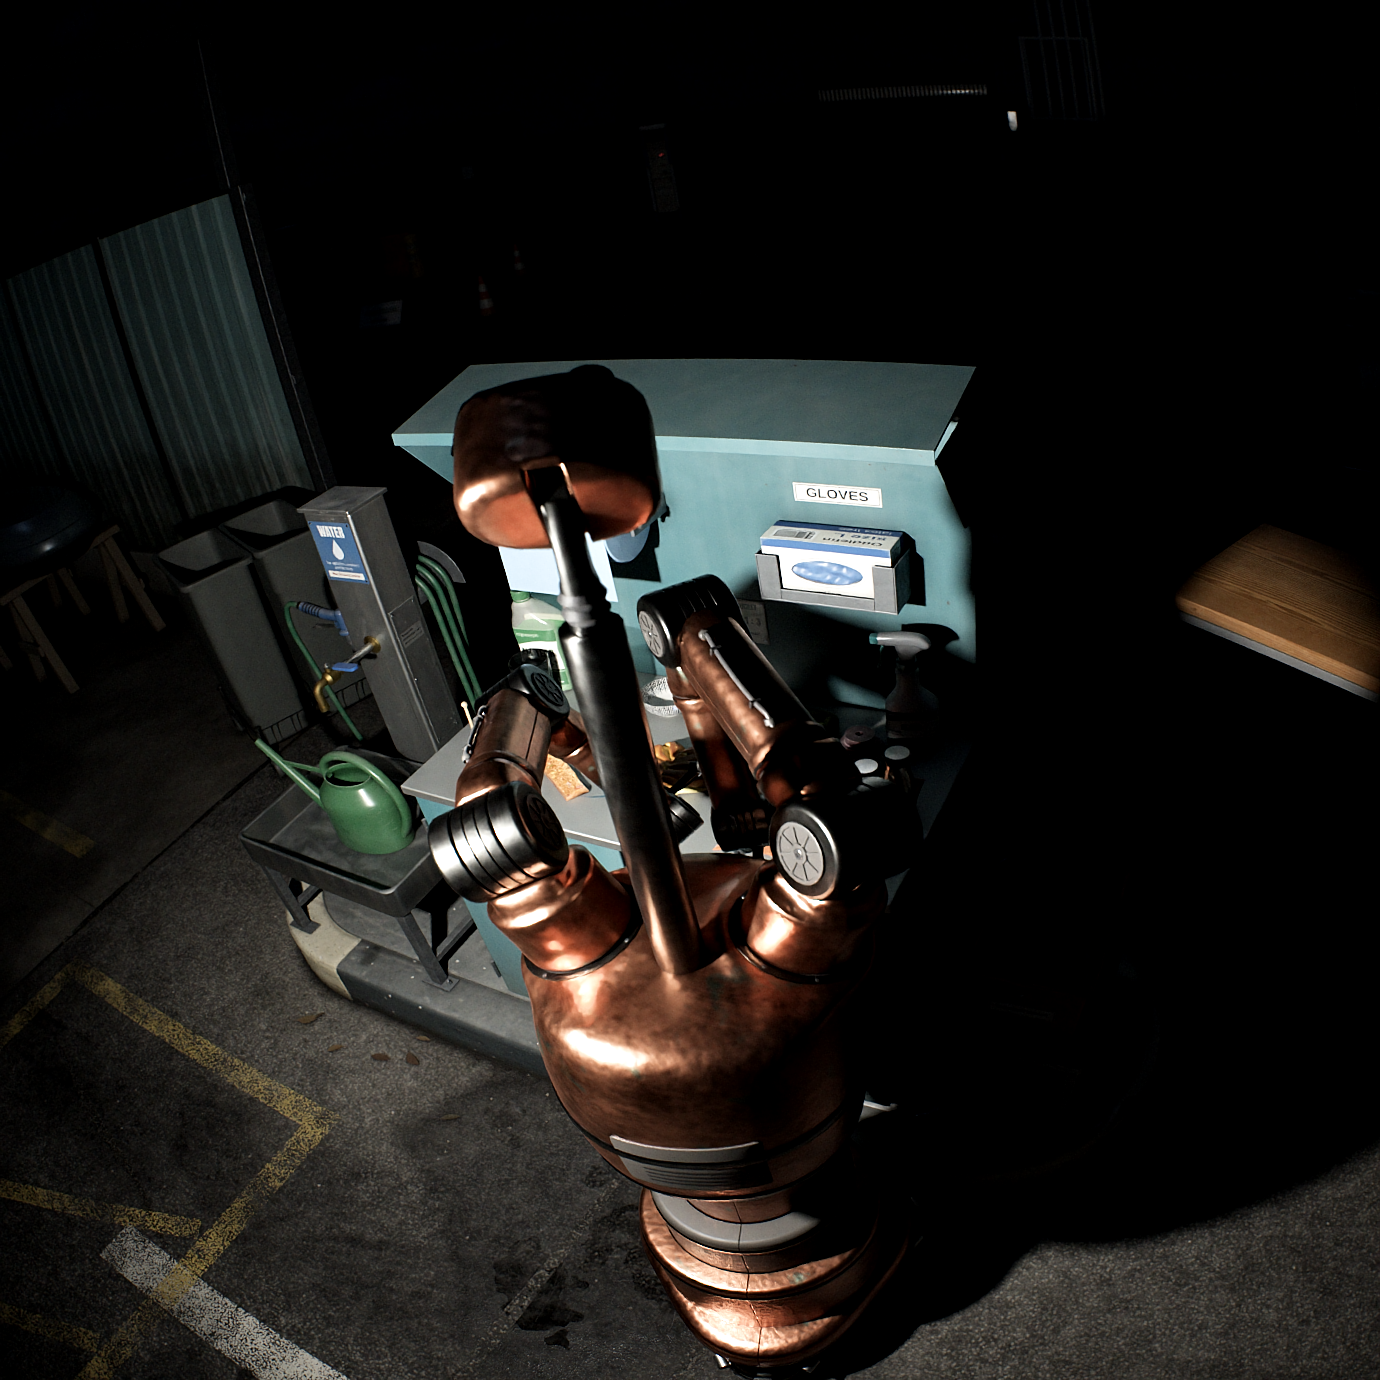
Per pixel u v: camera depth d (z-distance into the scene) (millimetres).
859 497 1665
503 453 703
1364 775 1801
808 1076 994
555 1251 1905
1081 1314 1590
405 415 7436
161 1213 1988
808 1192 1359
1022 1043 1716
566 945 1059
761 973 1035
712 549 1868
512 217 18885
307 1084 2365
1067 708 3309
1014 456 5186
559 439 701
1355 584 1977
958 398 1400
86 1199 2013
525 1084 2327
